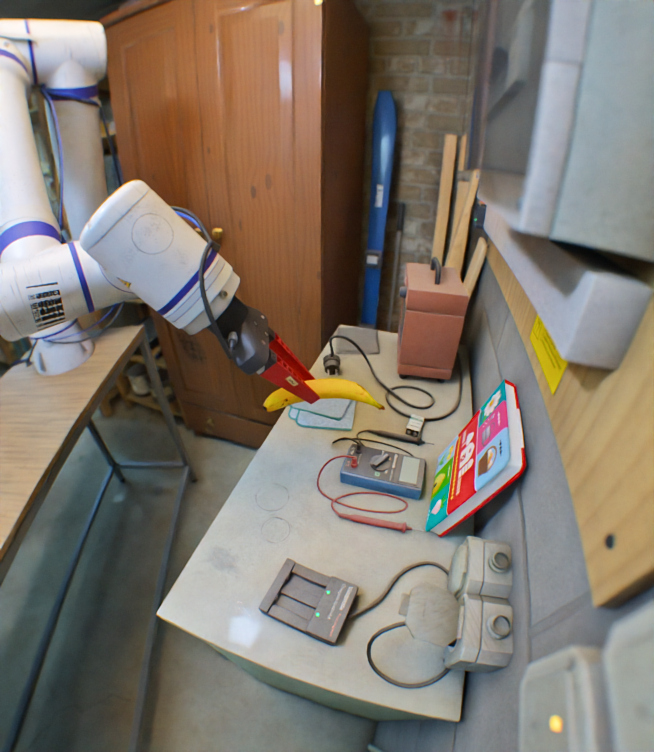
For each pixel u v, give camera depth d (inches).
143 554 46.45
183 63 28.90
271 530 18.63
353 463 21.15
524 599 10.09
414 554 17.33
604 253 8.26
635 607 4.92
